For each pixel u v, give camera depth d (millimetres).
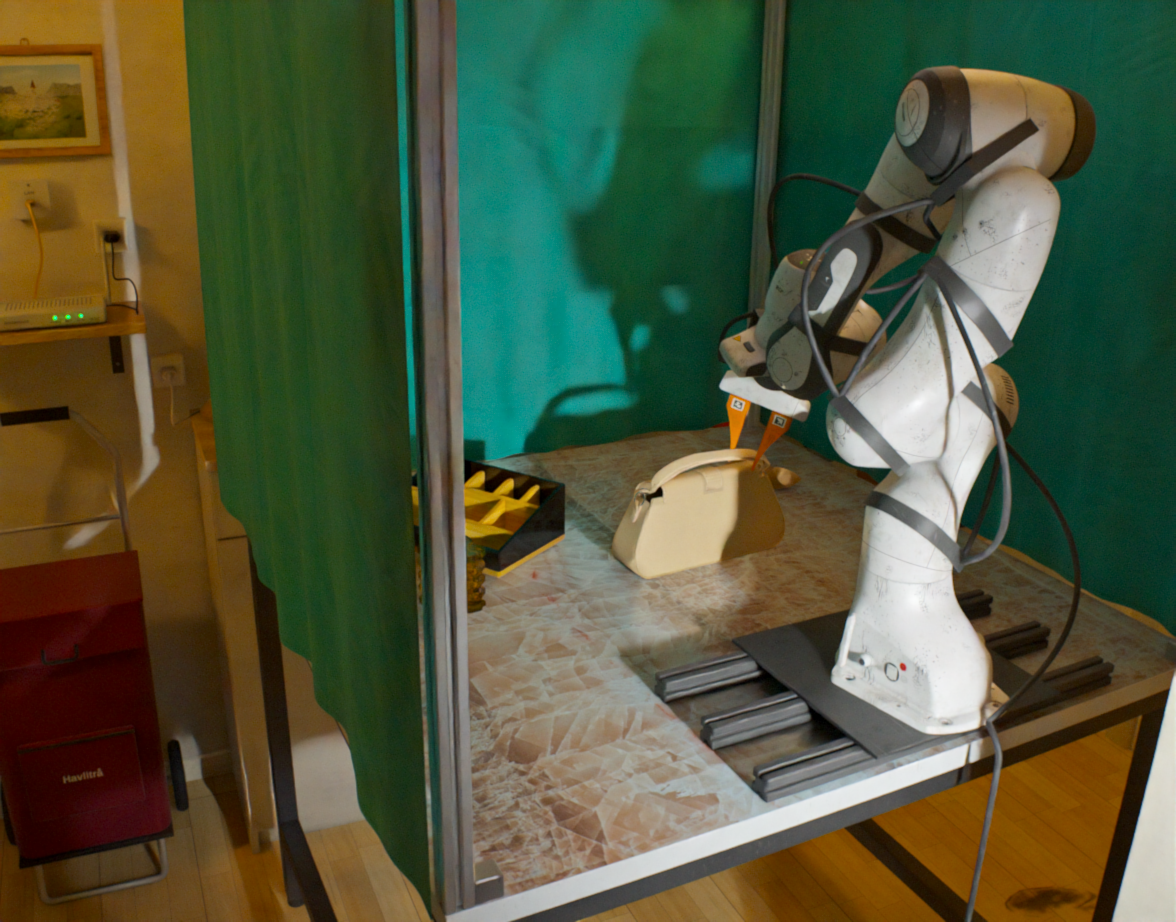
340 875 2319
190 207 2229
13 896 2210
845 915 2230
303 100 1034
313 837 2433
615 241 2150
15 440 2224
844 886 2313
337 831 2456
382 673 1008
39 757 2070
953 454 1248
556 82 2004
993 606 1608
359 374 948
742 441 2303
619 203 2130
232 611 2158
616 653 1465
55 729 2078
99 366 2250
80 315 2006
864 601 1318
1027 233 1073
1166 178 1441
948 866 2372
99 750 2117
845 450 1211
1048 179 1149
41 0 1997
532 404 2179
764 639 1433
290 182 1123
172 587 2461
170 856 2354
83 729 2102
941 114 1076
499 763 1228
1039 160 1114
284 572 1419
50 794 2102
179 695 2547
